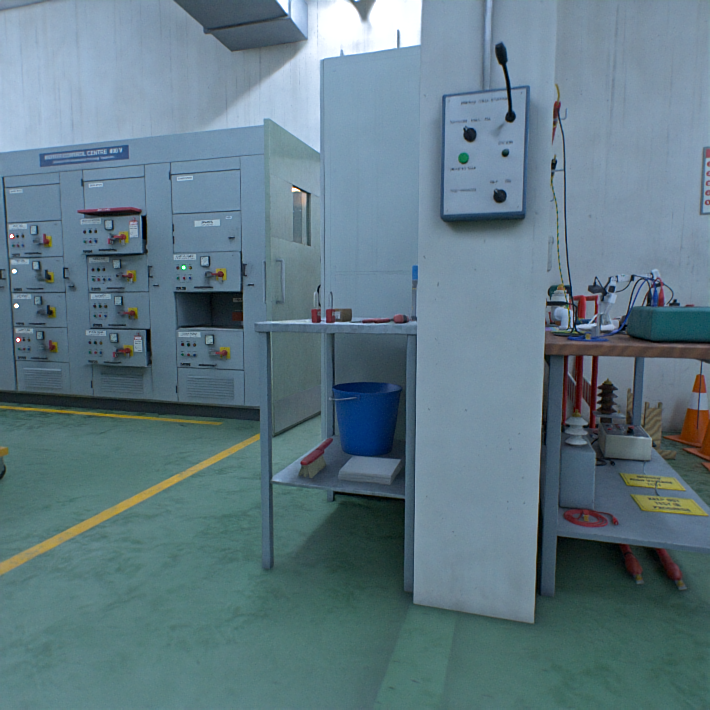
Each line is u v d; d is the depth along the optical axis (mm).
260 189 3862
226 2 3703
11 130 5241
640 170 3690
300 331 1686
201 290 4049
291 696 1228
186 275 4075
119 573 1784
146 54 4725
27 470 2875
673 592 1675
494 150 1351
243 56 4461
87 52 4901
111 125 4901
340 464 1973
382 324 1608
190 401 4210
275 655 1371
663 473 2165
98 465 2967
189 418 4179
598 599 1634
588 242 3830
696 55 3531
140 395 4344
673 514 1743
